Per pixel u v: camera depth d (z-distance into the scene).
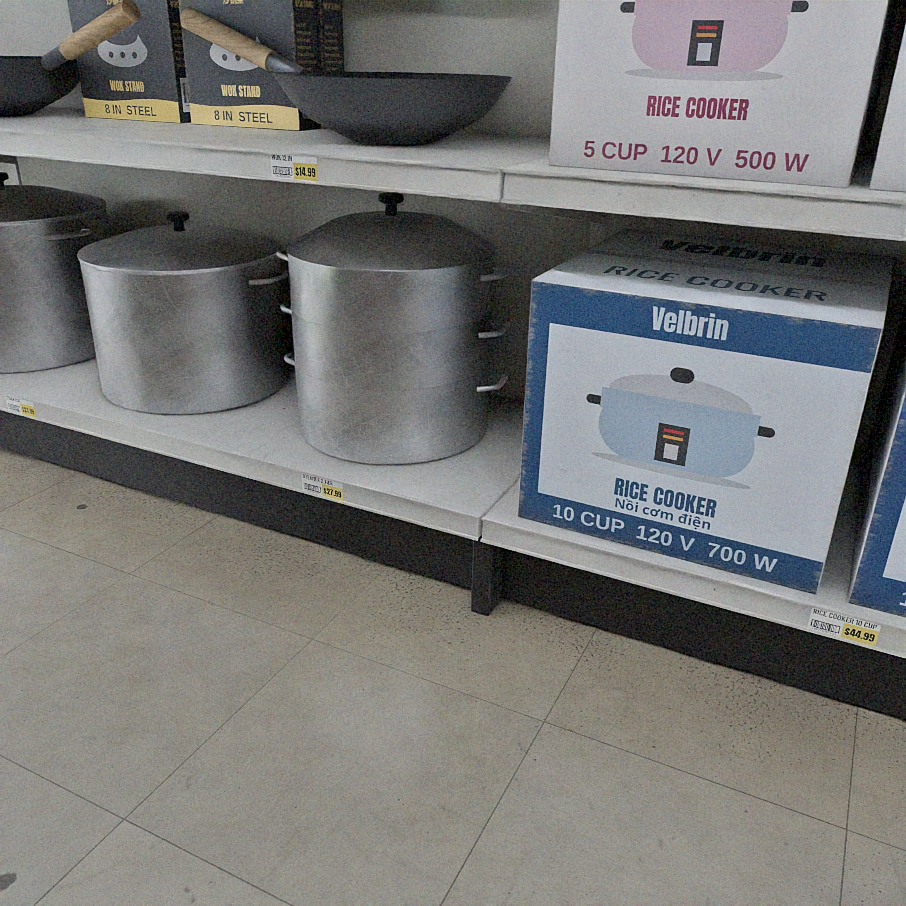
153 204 1.560
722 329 0.818
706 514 0.900
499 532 1.013
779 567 0.885
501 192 0.875
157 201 1.553
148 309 1.204
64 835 0.772
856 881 0.743
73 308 1.441
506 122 1.204
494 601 1.091
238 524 1.283
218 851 0.760
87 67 1.325
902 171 0.740
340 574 1.165
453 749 0.876
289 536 1.254
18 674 0.969
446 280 1.045
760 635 0.960
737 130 0.786
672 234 1.129
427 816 0.799
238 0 1.167
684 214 0.796
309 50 1.185
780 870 0.752
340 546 1.210
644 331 0.855
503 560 1.086
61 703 0.927
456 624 1.068
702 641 0.998
